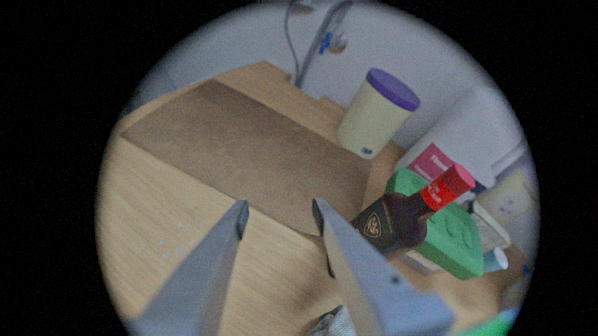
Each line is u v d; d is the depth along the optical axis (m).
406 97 0.303
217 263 0.071
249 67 0.419
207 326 0.055
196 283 0.061
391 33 0.337
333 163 0.350
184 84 0.626
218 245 0.081
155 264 0.173
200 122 0.280
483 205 0.378
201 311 0.052
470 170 0.311
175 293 0.056
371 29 0.346
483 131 0.260
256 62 0.444
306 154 0.334
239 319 0.180
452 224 0.257
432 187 0.129
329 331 0.157
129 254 0.166
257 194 0.256
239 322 0.179
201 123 0.280
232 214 0.109
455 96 0.370
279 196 0.269
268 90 0.395
